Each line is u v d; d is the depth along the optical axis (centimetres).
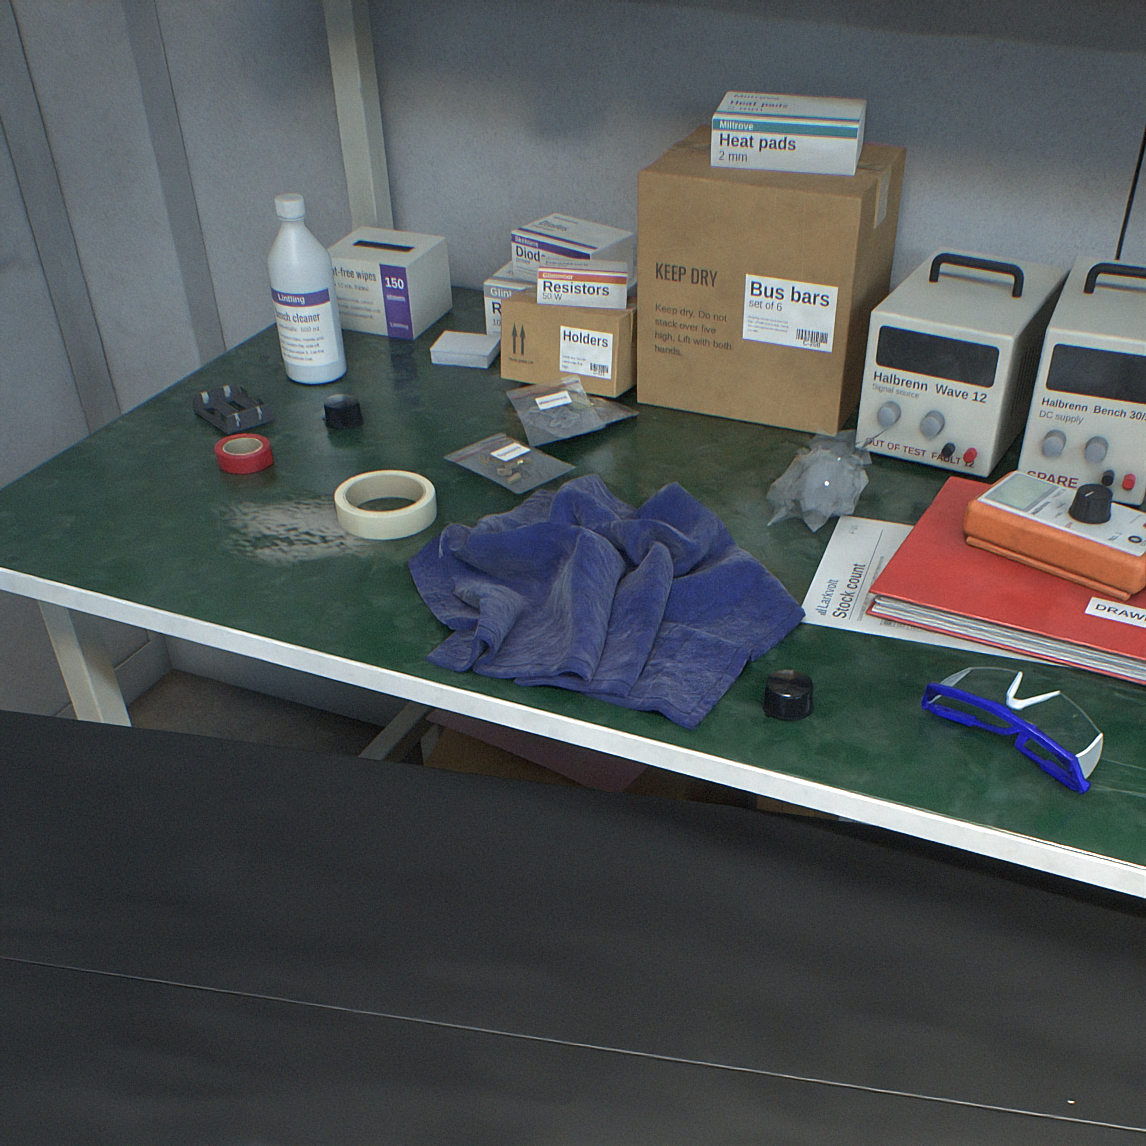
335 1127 90.6
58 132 195.3
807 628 122.7
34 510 137.4
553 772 172.8
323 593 126.4
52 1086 92.9
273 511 137.6
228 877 108.1
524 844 111.2
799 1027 97.2
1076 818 103.8
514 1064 94.5
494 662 117.6
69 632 146.3
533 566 122.9
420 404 156.0
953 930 104.4
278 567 129.7
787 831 112.6
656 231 143.0
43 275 207.6
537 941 103.2
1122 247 150.7
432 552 129.0
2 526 135.0
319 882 107.7
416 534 134.4
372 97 167.4
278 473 143.6
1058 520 122.7
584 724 112.5
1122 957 102.5
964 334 134.3
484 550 121.8
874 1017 97.9
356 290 167.7
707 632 121.3
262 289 198.6
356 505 138.3
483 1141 89.8
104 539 133.3
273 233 191.9
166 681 257.2
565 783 171.2
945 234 157.0
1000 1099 92.6
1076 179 148.2
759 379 149.2
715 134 138.9
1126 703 114.7
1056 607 120.5
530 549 121.4
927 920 105.2
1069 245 152.6
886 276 153.9
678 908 105.9
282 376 161.3
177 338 210.4
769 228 138.5
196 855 110.0
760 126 137.6
